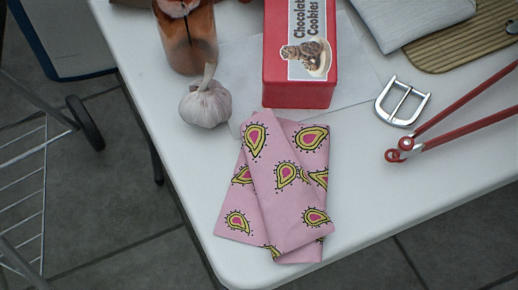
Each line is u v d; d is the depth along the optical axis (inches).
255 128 21.95
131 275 50.45
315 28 22.38
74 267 50.78
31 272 41.19
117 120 56.34
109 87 57.76
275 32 22.34
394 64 24.11
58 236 51.89
